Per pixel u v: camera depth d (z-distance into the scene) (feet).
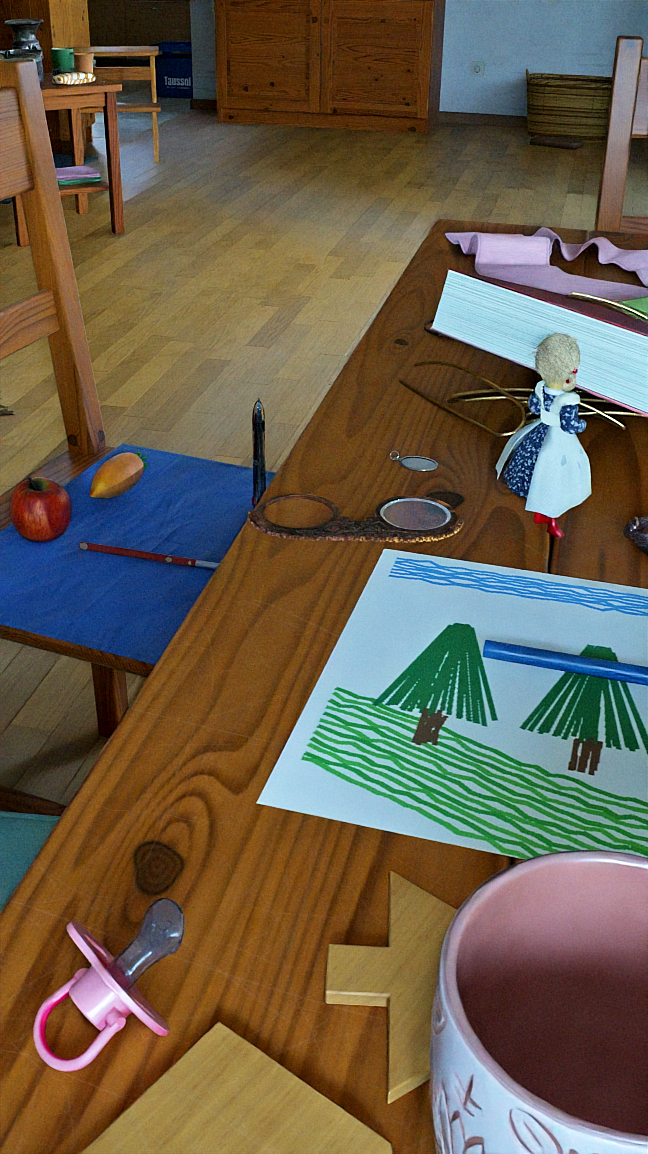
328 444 2.385
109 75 17.790
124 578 3.749
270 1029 1.138
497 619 1.806
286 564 1.948
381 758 1.506
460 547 2.010
